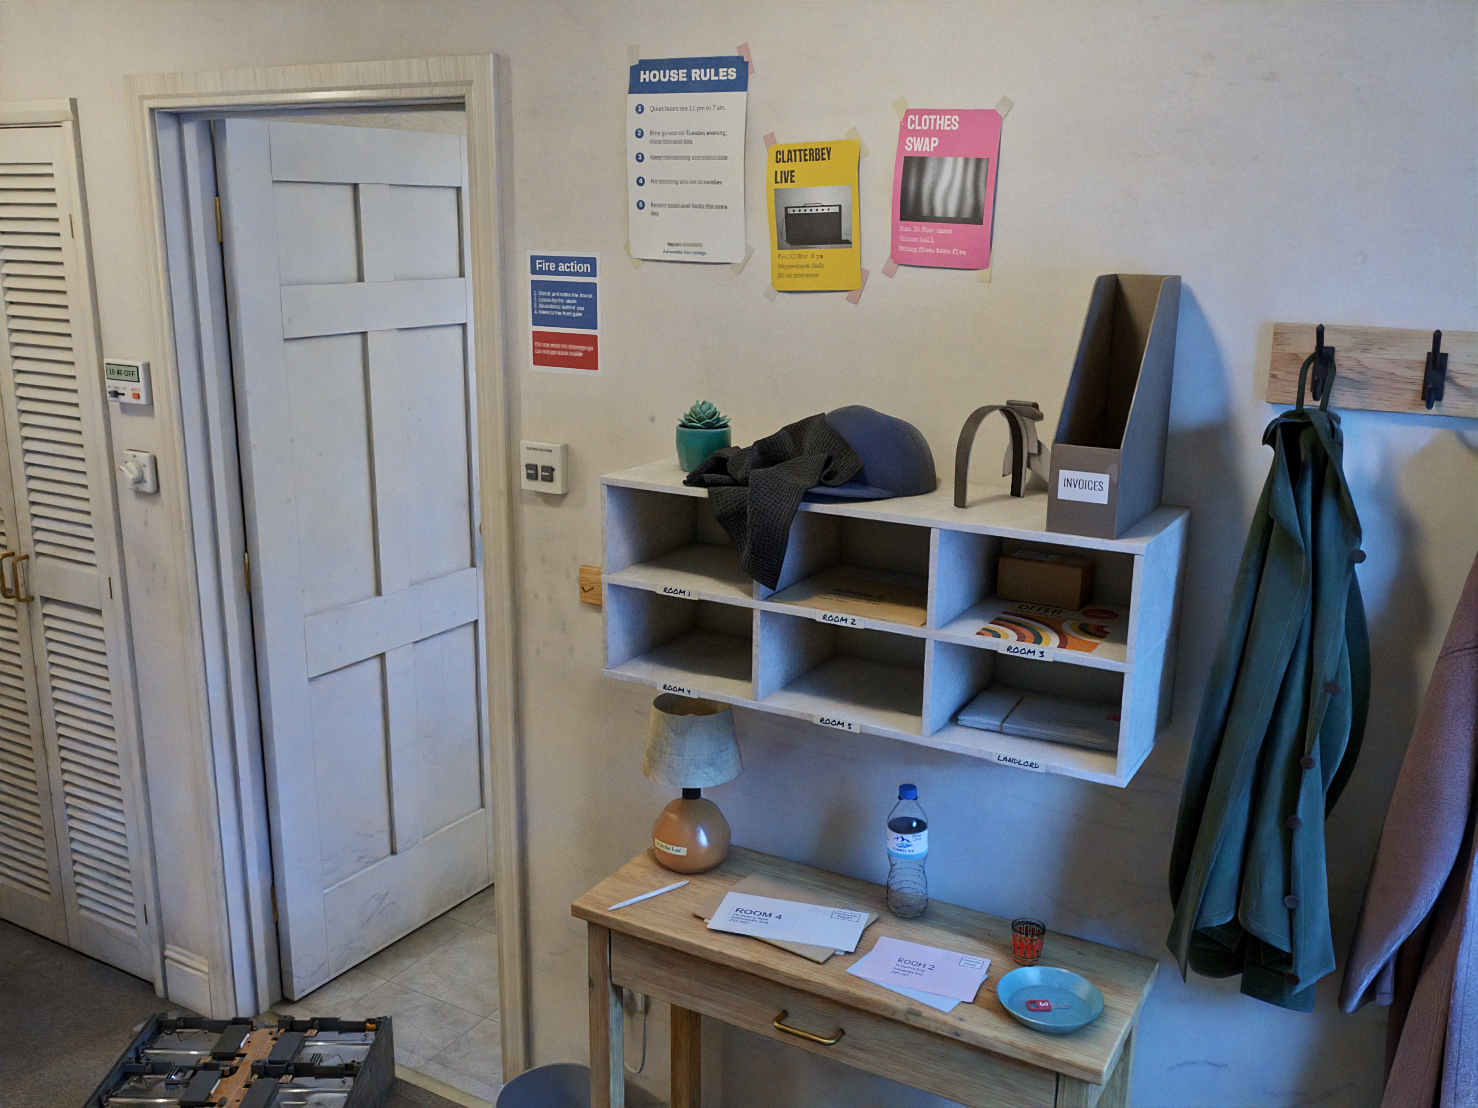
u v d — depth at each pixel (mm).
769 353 2053
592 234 2168
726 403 2109
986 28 1791
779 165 1976
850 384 1997
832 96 1918
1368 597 1703
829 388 2016
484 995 3226
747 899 2054
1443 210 1574
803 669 2002
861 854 2160
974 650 1881
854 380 1993
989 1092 1776
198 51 2517
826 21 1899
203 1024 2858
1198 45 1667
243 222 2760
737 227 2032
